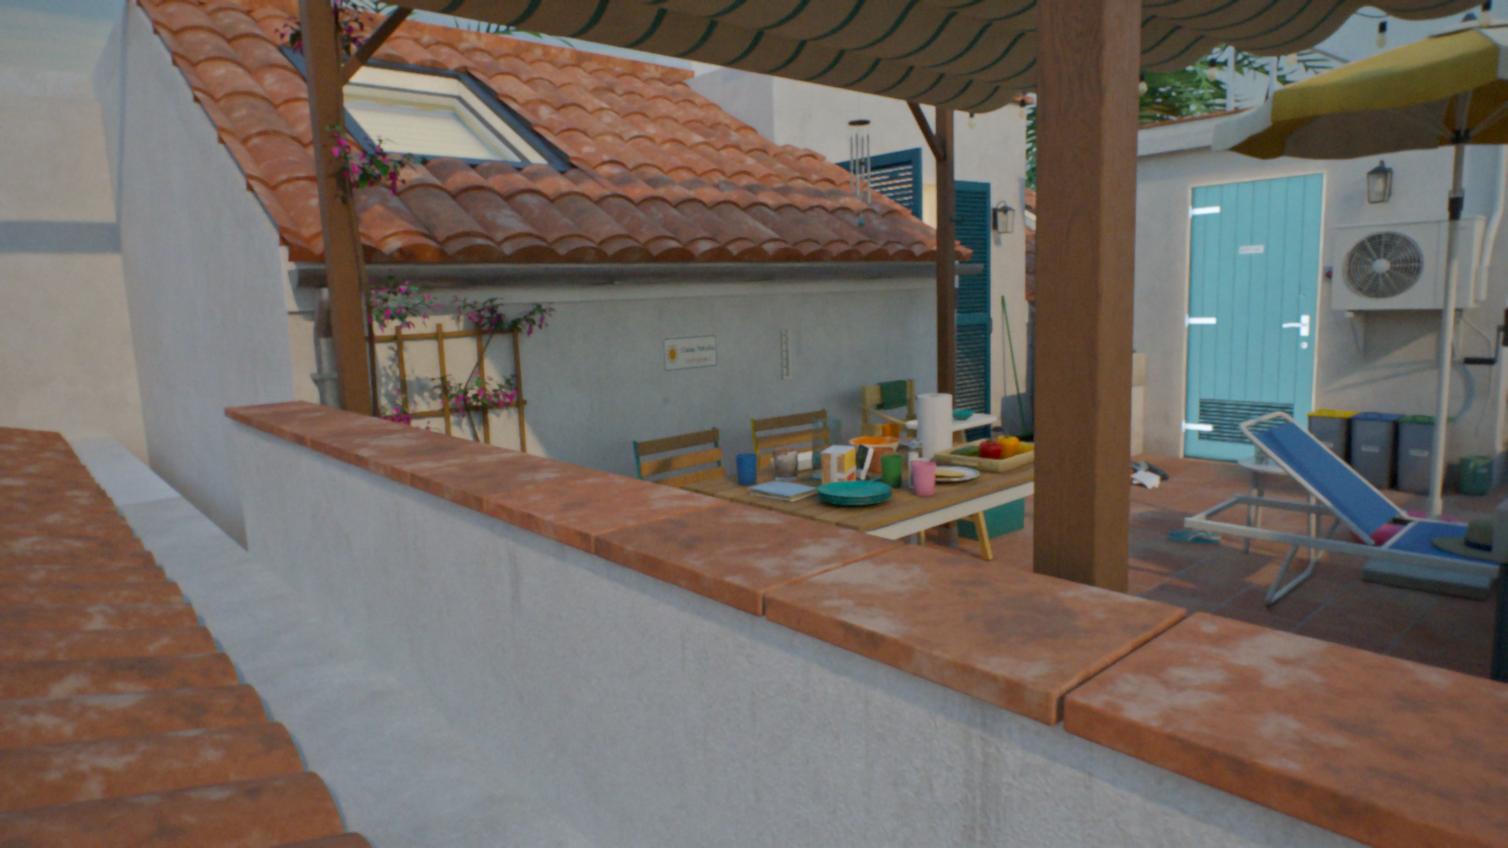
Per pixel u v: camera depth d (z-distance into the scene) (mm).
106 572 2234
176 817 1106
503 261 3100
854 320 4476
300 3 2432
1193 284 6492
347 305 2532
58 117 5257
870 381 4596
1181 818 562
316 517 2060
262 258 2864
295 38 2618
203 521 3146
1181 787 560
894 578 846
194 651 1796
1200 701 577
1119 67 794
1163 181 6562
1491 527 3183
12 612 1800
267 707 1642
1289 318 6043
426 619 1578
